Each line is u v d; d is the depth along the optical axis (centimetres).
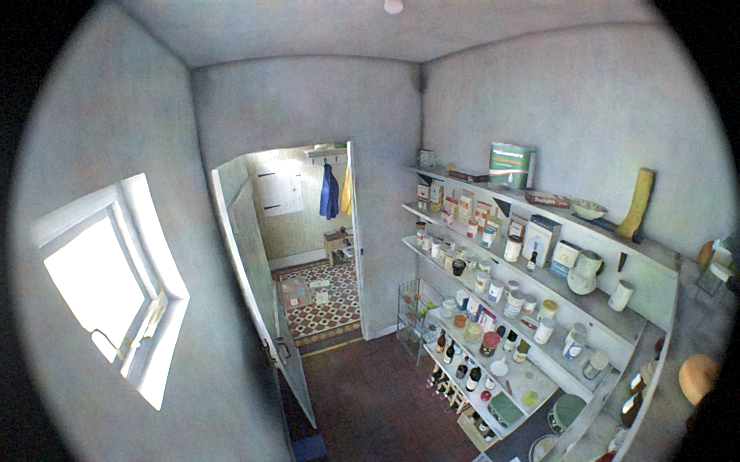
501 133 111.7
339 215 392.8
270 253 368.7
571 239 89.0
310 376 207.6
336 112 145.2
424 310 190.7
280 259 378.0
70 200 23.9
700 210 34.5
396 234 206.5
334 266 382.2
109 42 26.6
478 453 132.7
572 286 76.8
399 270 225.2
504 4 54.8
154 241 64.4
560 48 64.8
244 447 72.8
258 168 309.6
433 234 196.2
